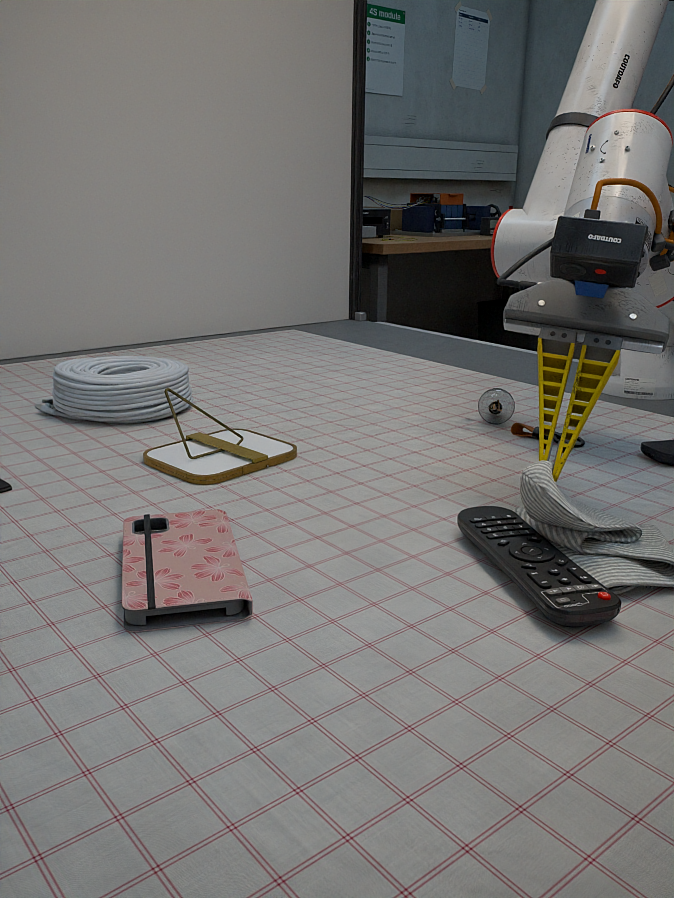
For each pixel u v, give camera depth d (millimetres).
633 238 588
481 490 762
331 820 362
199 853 343
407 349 1436
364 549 634
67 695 448
